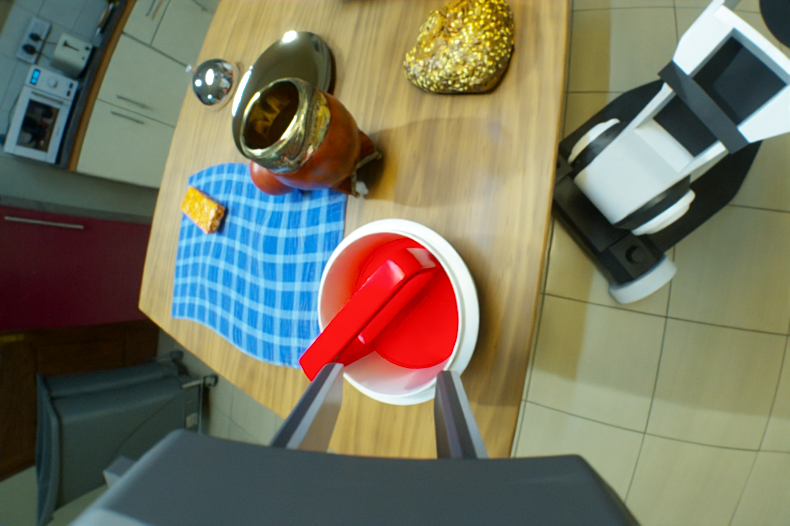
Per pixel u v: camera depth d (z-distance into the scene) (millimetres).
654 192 363
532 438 893
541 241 214
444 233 245
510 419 202
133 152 1313
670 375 773
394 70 295
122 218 1340
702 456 688
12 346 998
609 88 969
